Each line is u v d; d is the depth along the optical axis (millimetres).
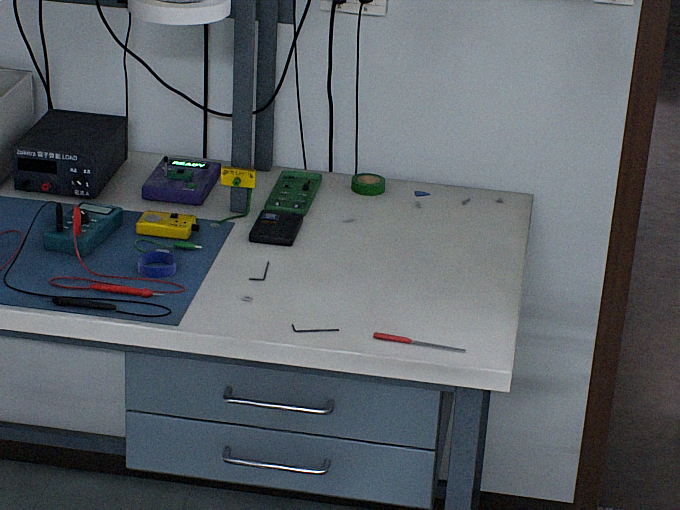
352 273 2516
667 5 2734
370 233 2661
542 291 3009
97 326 2328
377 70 2879
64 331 2341
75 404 3297
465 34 2823
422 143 2924
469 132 2900
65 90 3000
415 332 2341
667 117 5603
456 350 2296
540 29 2797
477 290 2482
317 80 2907
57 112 2865
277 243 2596
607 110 2838
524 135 2884
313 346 2286
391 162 2950
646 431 3618
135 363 2419
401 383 2340
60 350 3247
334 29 2860
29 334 2413
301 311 2385
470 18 2810
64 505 3234
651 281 4354
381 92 2896
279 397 2402
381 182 2821
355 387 2372
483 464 3192
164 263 2510
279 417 2417
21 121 2829
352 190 2827
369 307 2409
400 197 2811
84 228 2541
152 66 2950
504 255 2607
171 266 2466
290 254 2569
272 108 2846
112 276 2453
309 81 2910
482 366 2256
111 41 2943
